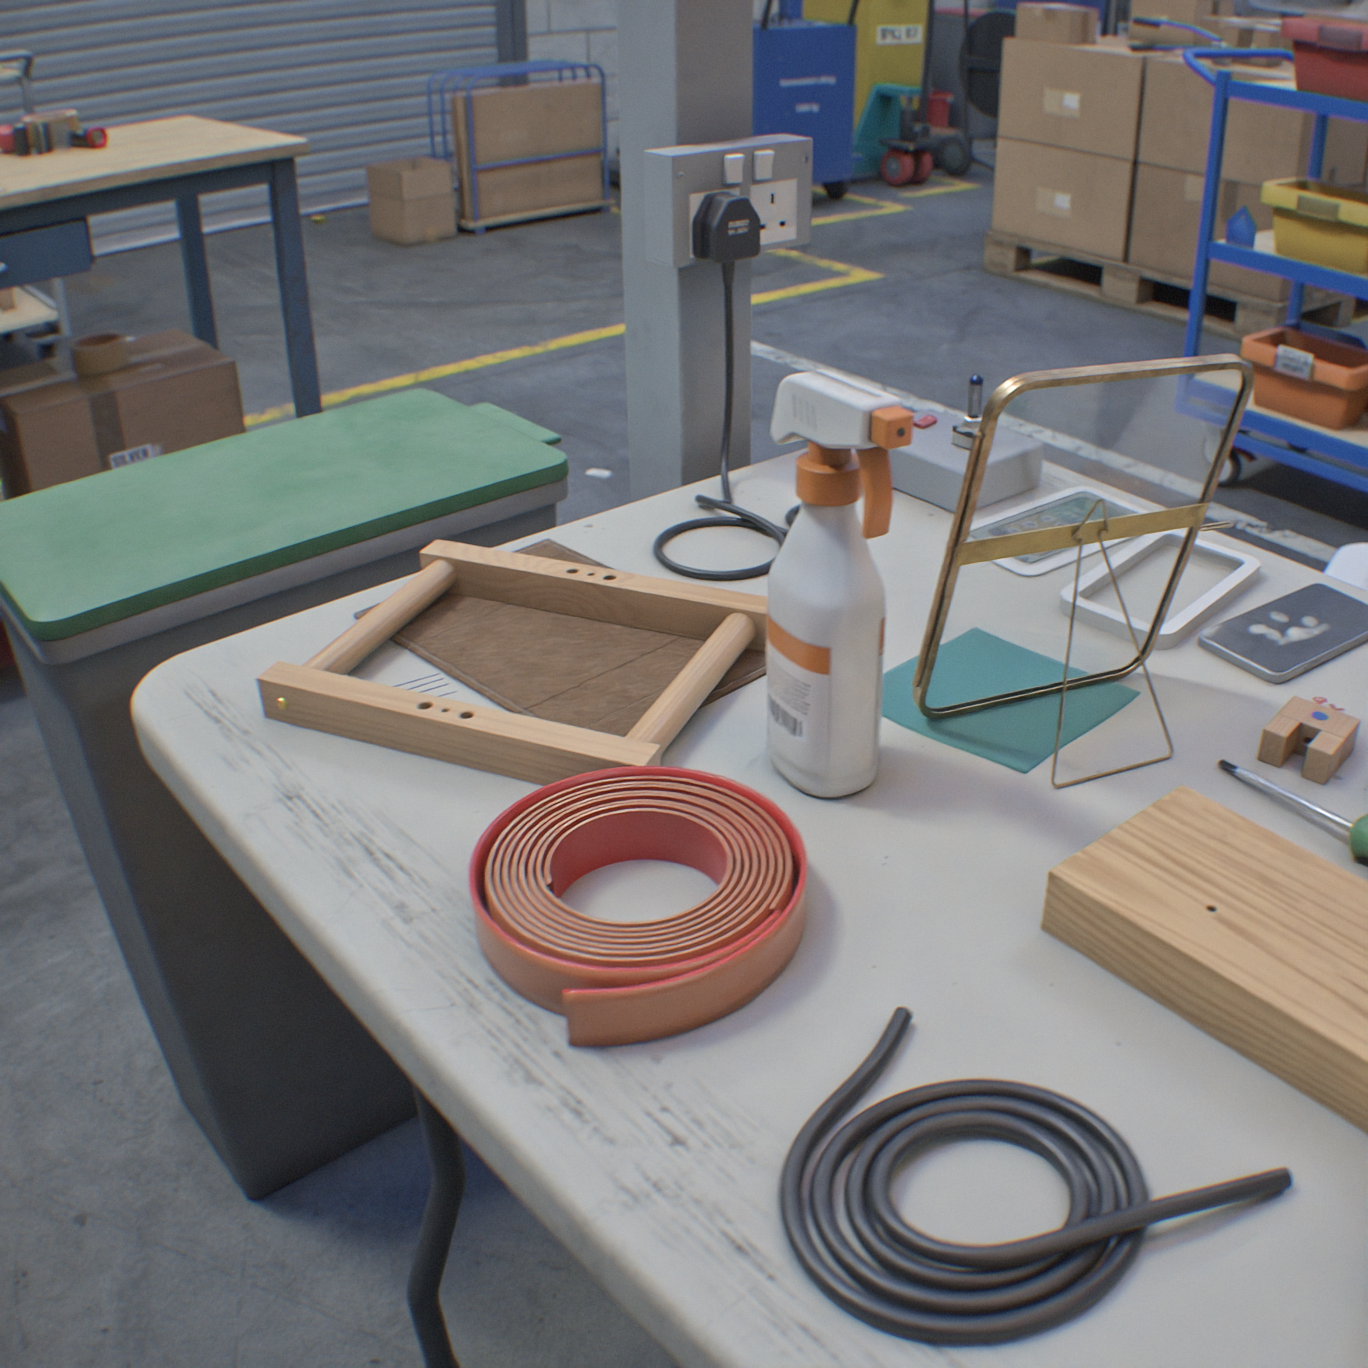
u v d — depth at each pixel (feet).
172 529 3.617
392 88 19.236
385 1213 4.521
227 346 13.344
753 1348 1.535
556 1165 1.768
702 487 3.778
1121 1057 1.959
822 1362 1.520
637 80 3.540
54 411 7.038
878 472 2.187
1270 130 12.993
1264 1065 1.930
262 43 17.632
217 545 3.528
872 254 16.850
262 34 17.579
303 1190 4.582
